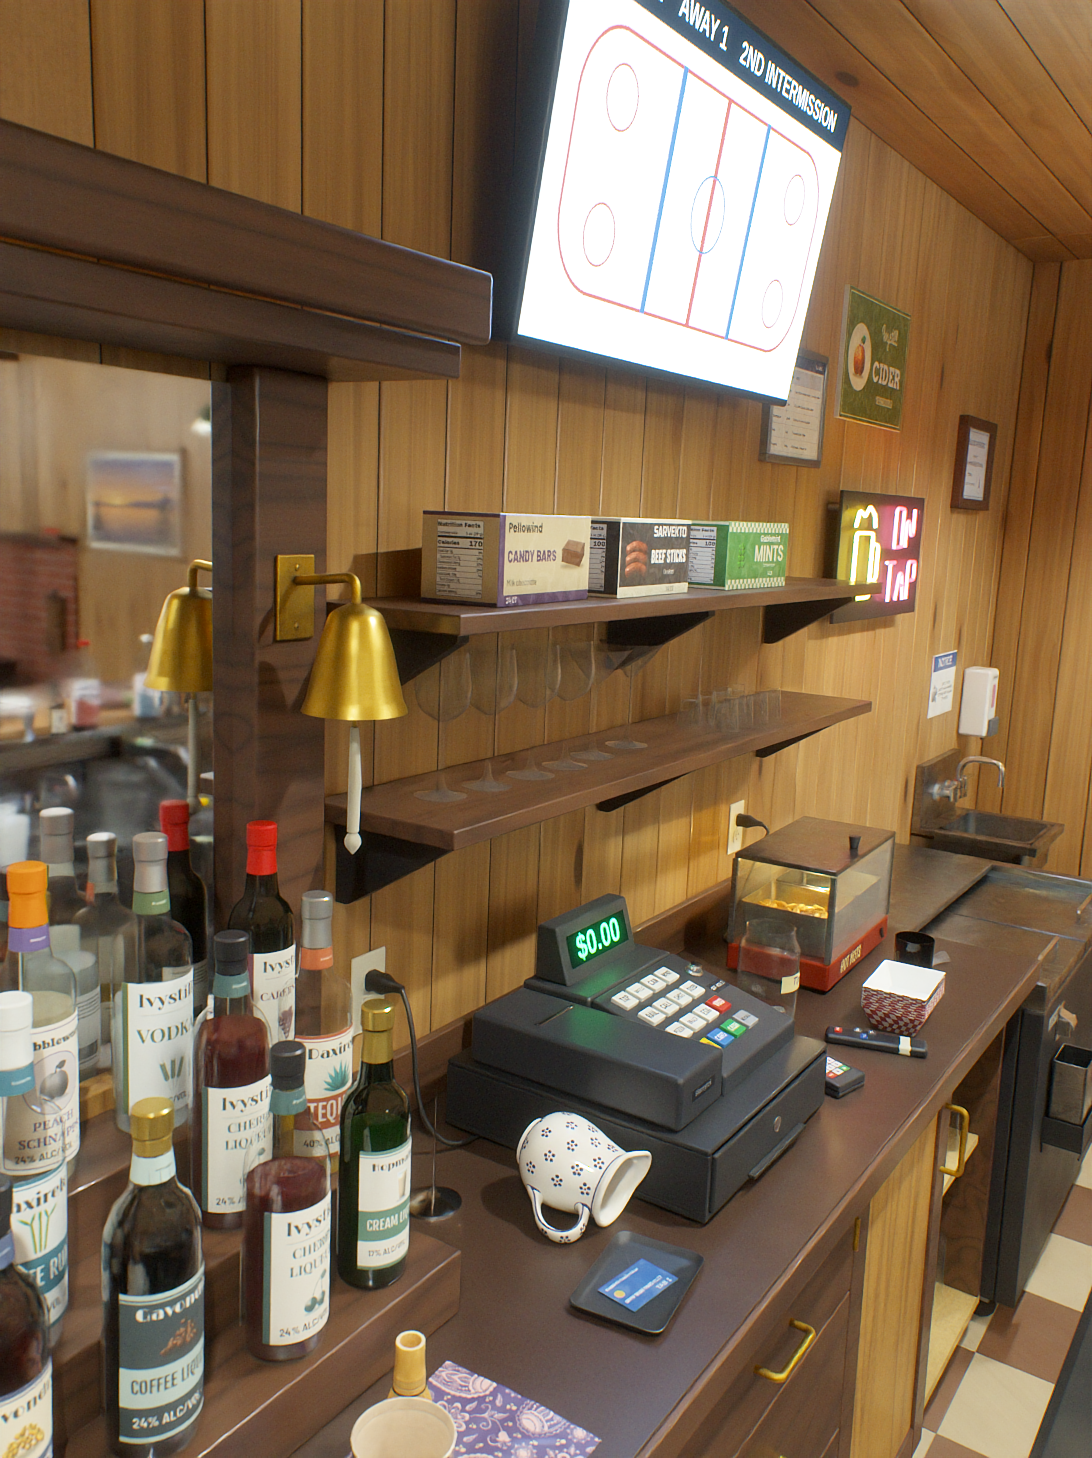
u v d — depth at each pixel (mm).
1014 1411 2594
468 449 1795
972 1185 2721
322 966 1351
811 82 2173
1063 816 4434
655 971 1939
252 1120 1258
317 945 1347
